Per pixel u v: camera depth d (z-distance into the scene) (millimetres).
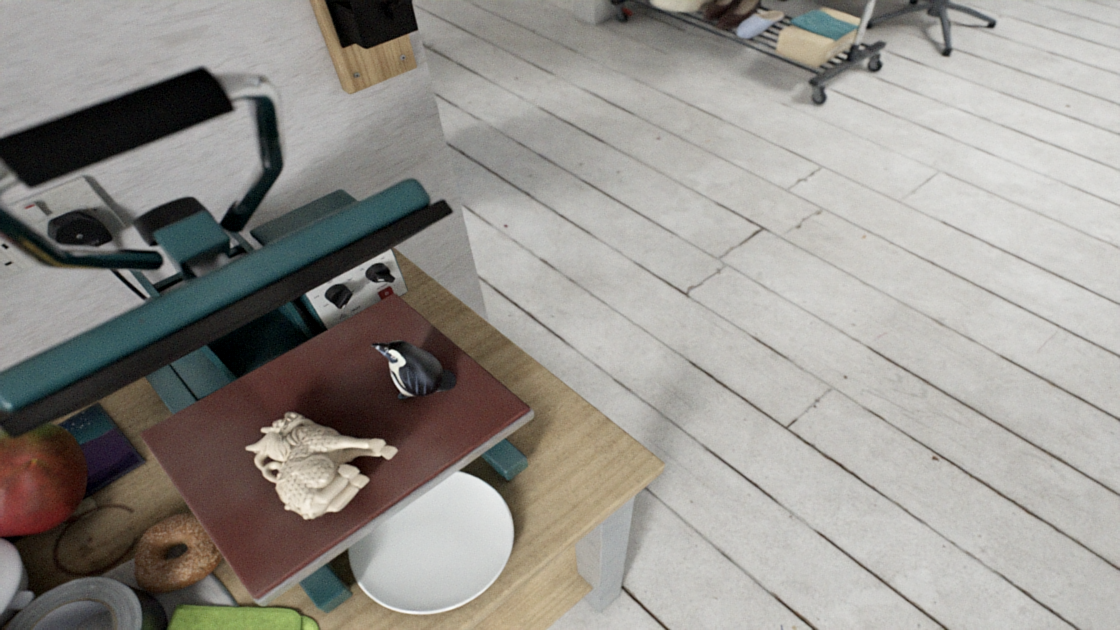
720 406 1688
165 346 422
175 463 662
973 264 1989
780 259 2021
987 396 1690
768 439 1624
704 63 2771
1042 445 1597
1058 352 1773
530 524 738
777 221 2132
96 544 734
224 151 822
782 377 1741
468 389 711
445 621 674
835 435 1627
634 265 2019
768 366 1765
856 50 2497
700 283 1967
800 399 1696
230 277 445
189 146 790
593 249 2068
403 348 649
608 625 1356
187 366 844
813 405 1685
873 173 2277
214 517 624
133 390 867
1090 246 2027
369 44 777
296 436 639
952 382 1719
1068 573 1402
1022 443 1601
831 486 1541
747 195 2218
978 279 1949
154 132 348
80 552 729
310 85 840
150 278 869
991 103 2534
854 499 1519
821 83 2476
